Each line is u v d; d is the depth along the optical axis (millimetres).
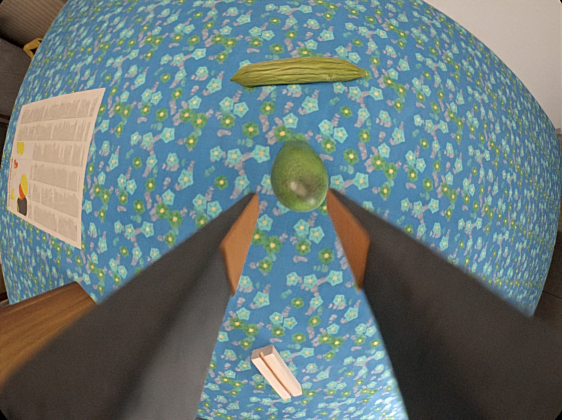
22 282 265
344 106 275
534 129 294
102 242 272
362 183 282
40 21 317
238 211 74
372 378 305
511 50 225
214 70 265
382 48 270
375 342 299
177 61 261
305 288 287
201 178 274
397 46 271
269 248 282
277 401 301
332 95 273
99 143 263
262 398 299
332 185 280
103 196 268
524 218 304
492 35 231
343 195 88
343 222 71
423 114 279
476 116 283
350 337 296
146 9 247
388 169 282
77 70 248
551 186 308
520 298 321
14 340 82
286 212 280
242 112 270
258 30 262
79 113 256
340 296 290
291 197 205
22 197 255
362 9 264
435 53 273
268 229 281
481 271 302
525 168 297
